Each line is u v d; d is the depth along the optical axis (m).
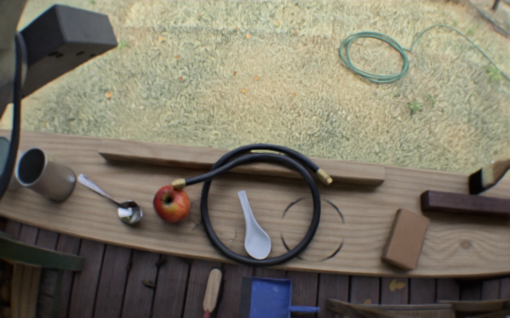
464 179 0.604
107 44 0.231
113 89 2.752
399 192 0.595
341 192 0.597
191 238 0.563
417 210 0.579
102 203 0.590
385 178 0.607
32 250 0.925
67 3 3.341
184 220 0.577
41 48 0.175
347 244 0.556
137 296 1.237
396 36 3.005
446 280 1.242
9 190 0.599
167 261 1.300
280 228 0.570
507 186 0.594
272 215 0.580
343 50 2.915
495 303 0.784
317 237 0.562
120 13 3.173
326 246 0.555
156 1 3.265
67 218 0.576
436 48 2.940
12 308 0.828
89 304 1.213
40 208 0.583
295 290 1.251
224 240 0.562
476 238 0.551
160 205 0.525
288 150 0.579
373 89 2.696
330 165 0.580
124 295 1.249
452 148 2.472
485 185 0.526
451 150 2.469
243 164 0.582
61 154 0.635
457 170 2.406
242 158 0.571
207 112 2.646
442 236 0.556
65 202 0.590
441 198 0.550
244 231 0.568
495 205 0.541
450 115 2.583
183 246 0.557
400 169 0.615
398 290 1.236
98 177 0.612
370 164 0.580
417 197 0.590
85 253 1.307
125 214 0.577
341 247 0.554
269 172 0.591
